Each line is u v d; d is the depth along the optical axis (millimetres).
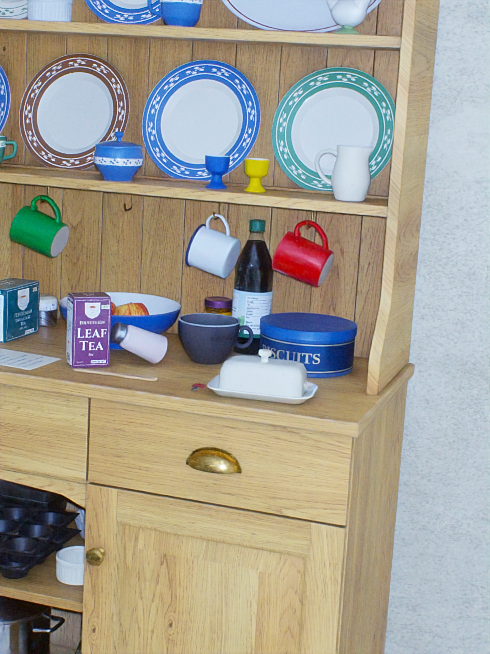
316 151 2384
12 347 2384
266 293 2416
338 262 2446
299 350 2266
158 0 2411
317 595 2088
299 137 2396
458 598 2527
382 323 2188
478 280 2395
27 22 2345
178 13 2268
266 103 2436
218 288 2540
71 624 2806
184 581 2168
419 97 2221
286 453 2059
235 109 2443
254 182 2305
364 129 2360
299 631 2119
